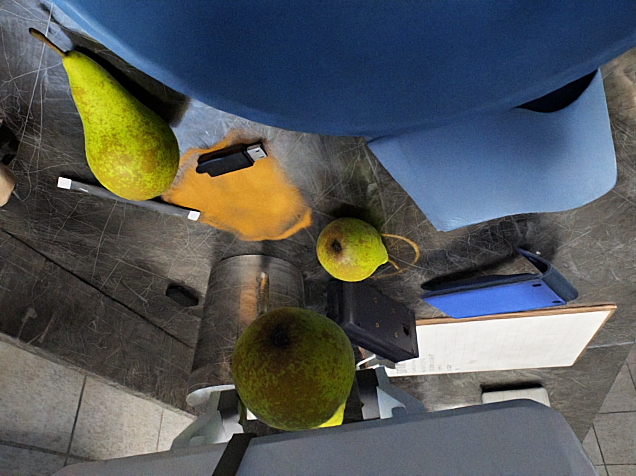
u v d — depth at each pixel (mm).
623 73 326
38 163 395
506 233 485
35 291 495
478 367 811
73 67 298
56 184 417
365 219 463
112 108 310
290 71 224
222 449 197
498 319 651
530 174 372
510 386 921
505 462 172
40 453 493
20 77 325
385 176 411
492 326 666
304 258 523
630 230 483
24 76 324
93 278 556
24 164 396
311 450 189
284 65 224
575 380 893
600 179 388
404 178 405
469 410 197
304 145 379
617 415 1631
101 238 487
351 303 532
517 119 334
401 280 566
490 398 917
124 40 182
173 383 683
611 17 188
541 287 491
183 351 718
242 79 212
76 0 169
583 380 893
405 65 229
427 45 230
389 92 224
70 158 390
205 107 347
